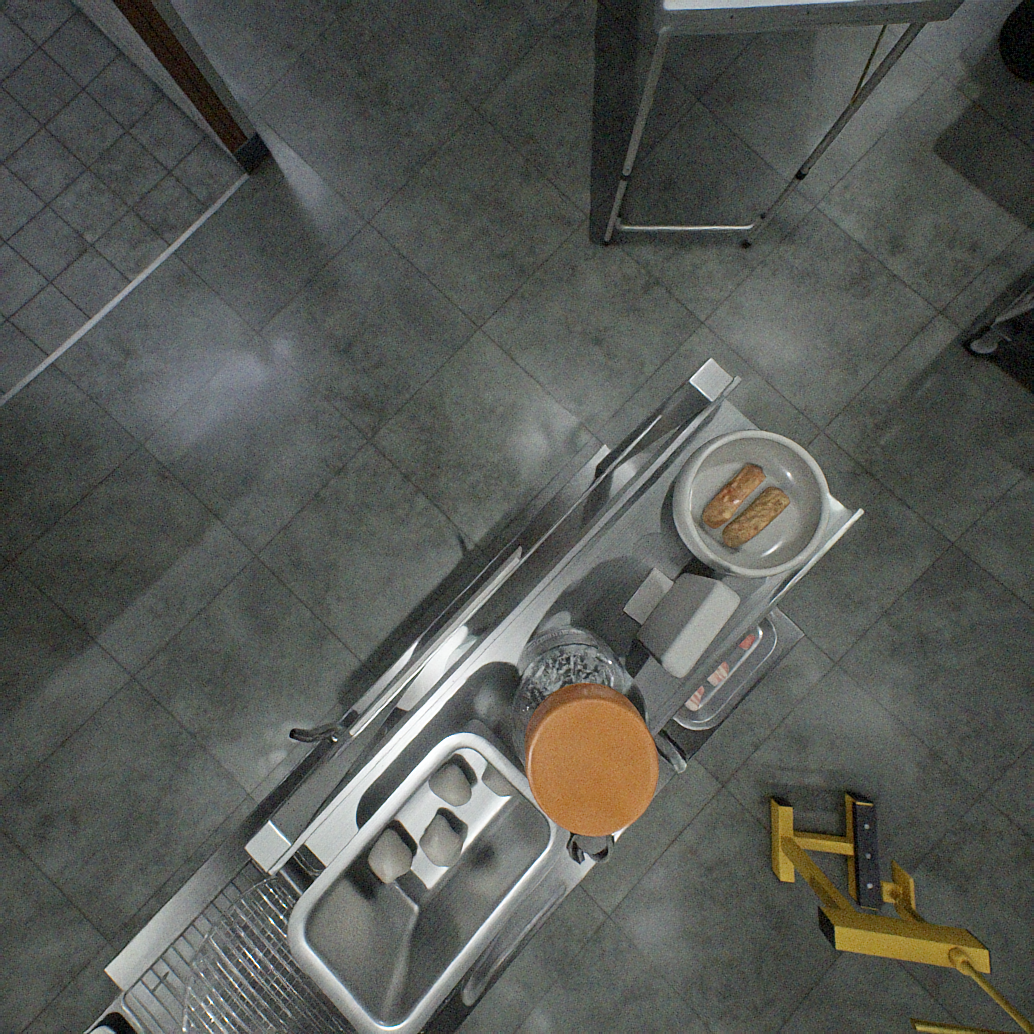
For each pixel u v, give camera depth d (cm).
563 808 20.8
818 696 150.8
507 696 34.0
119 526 156.2
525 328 158.2
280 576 154.8
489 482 155.6
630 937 147.8
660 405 36.5
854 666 151.2
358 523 155.4
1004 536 152.9
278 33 164.3
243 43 164.2
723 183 160.0
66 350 159.5
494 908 27.1
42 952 149.8
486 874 29.9
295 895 51.4
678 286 158.4
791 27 91.7
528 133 161.7
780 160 160.2
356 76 163.3
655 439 42.8
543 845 27.4
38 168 162.6
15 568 155.9
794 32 162.2
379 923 30.7
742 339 157.2
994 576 152.3
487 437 156.4
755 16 89.8
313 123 162.7
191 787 151.6
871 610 152.1
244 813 151.0
